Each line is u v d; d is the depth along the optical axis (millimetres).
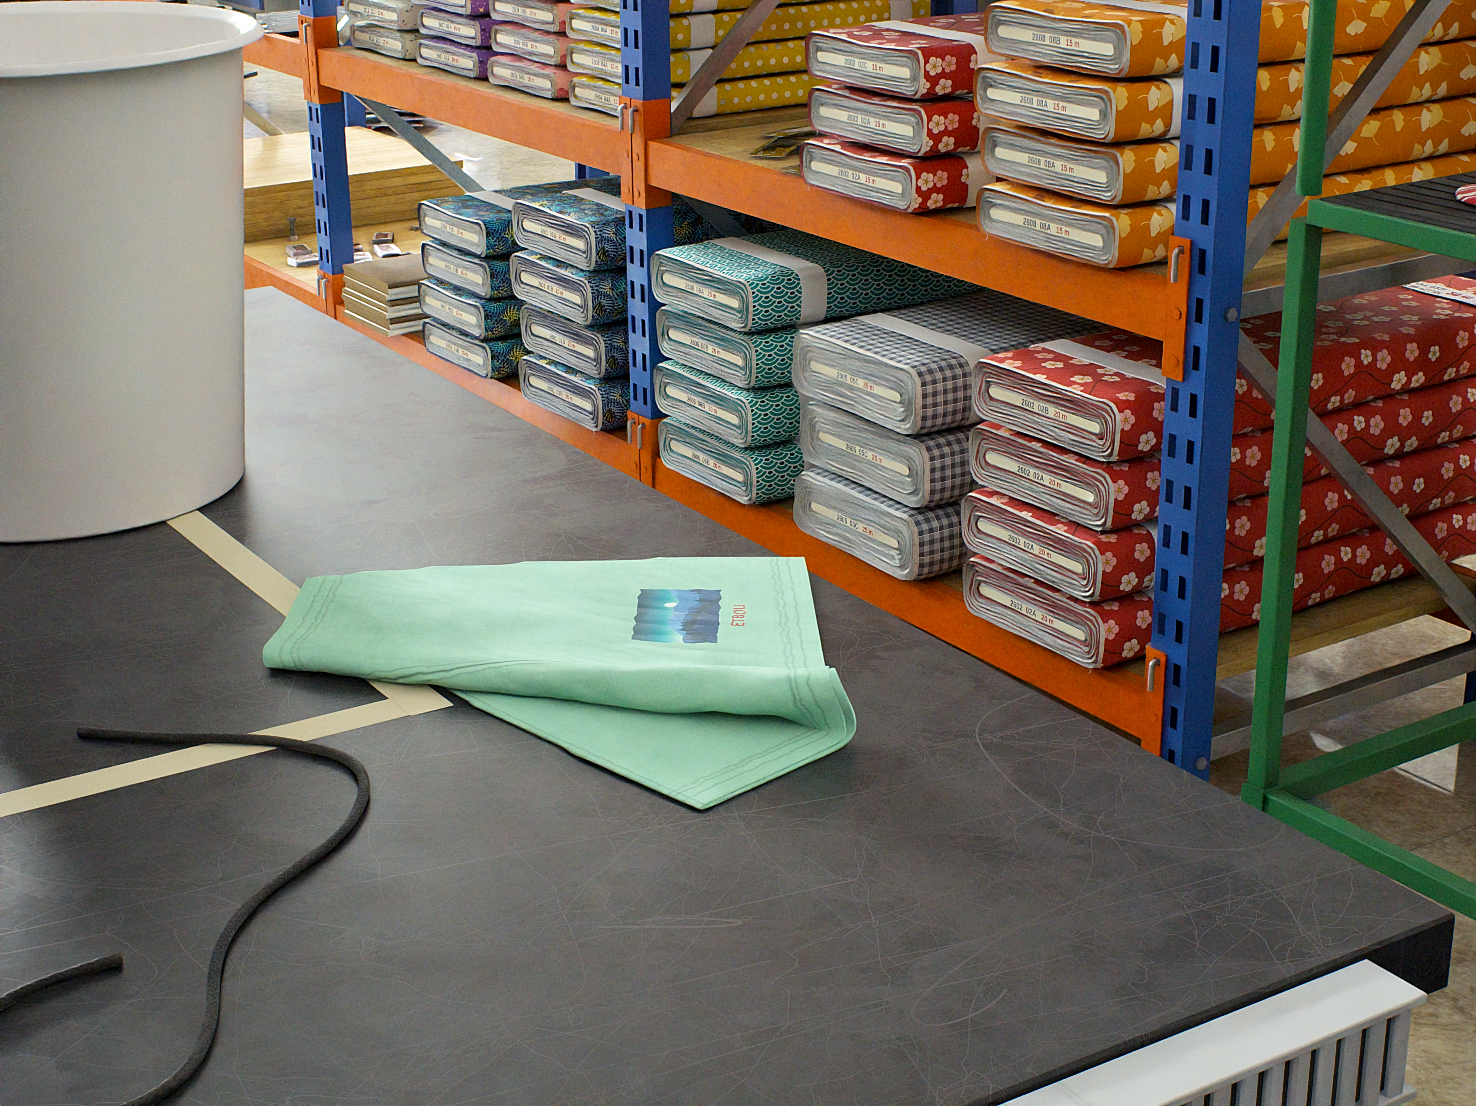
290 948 864
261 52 4185
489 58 3632
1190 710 2477
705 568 1227
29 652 1134
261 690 1088
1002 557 2637
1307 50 2153
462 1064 790
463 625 1137
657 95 3140
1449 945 884
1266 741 2388
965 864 921
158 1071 788
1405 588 2790
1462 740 2575
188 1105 769
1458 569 2848
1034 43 2435
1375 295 2857
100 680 1101
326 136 4043
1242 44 2237
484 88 3568
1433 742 2545
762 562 1235
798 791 983
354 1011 822
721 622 1156
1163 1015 815
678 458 3208
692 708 1039
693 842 941
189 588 1213
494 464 1404
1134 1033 804
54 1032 811
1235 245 2311
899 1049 796
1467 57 2598
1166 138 2418
